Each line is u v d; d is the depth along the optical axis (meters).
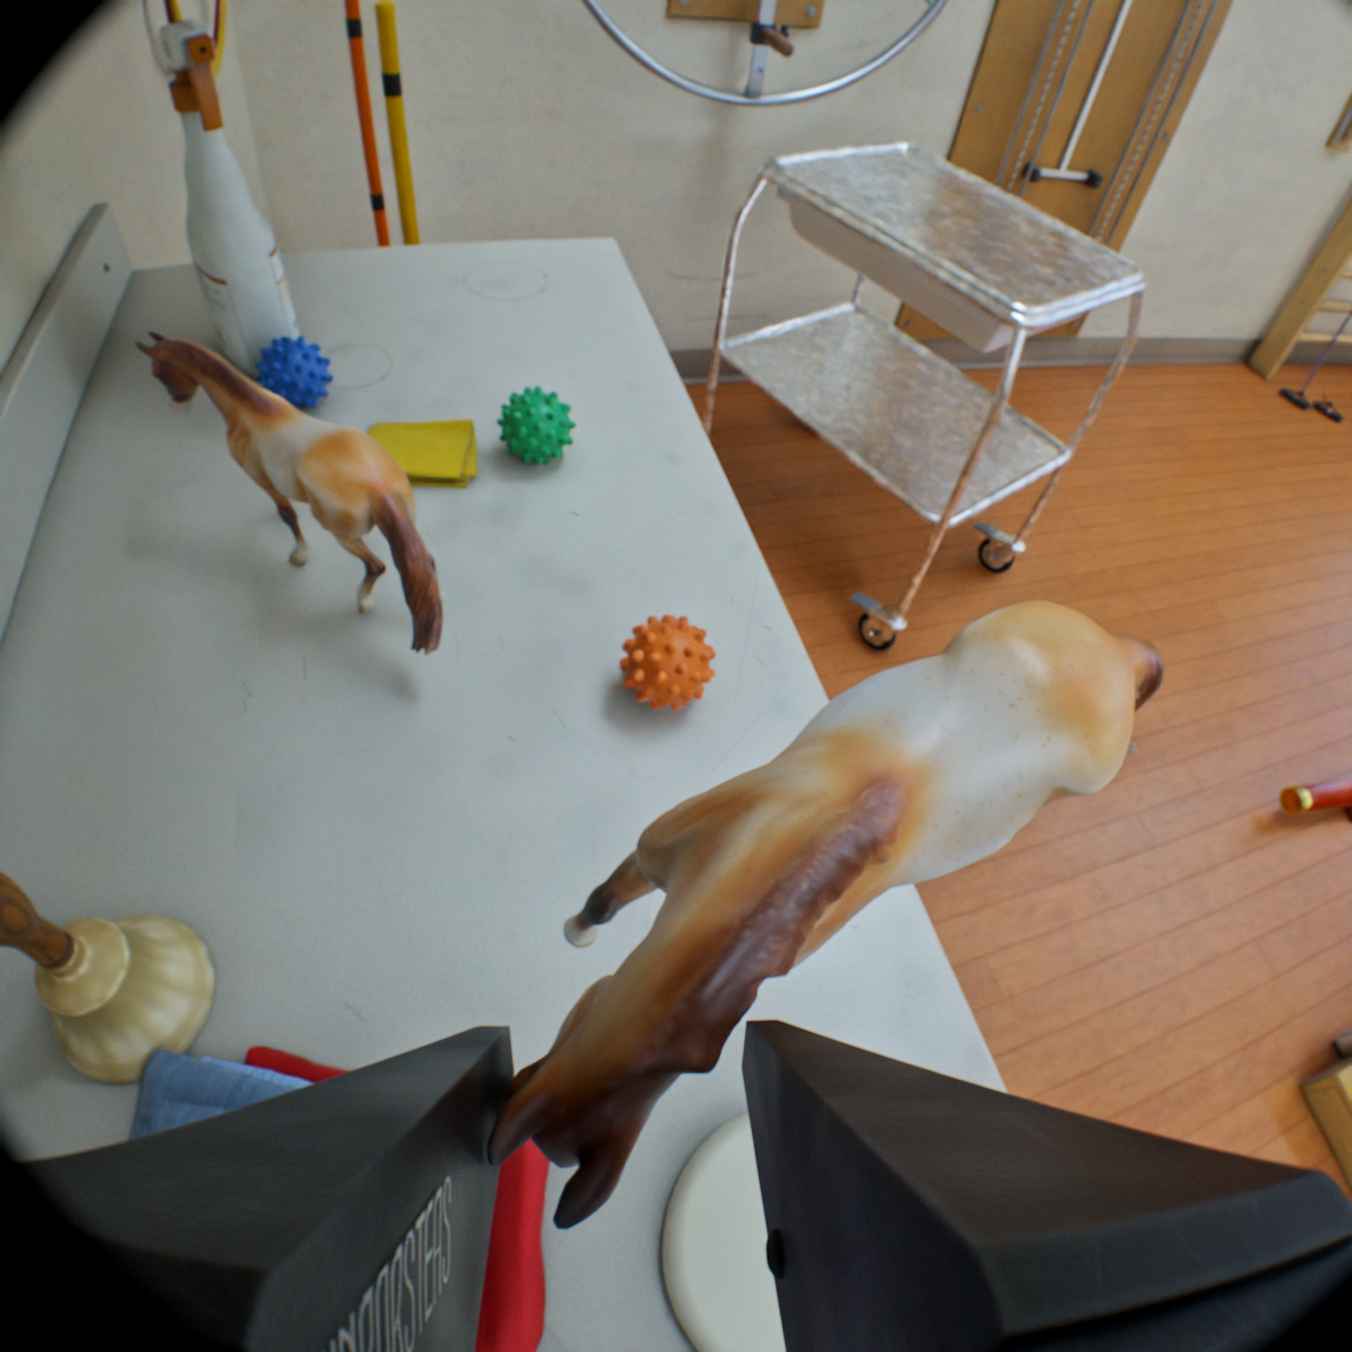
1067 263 1.255
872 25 1.593
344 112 1.419
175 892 0.368
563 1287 0.294
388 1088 0.075
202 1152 0.051
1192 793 1.552
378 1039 0.344
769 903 0.118
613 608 0.527
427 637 0.438
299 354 0.573
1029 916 1.337
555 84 1.510
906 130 1.813
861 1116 0.066
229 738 0.426
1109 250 1.312
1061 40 1.654
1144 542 2.051
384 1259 0.052
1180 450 2.381
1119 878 1.407
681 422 0.669
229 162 0.522
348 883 0.387
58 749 0.403
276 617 0.483
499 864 0.406
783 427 2.133
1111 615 1.850
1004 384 1.151
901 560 1.863
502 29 1.397
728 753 0.469
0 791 0.381
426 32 1.358
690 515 0.597
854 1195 0.061
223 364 0.410
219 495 0.541
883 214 1.260
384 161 1.519
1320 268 2.510
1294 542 2.173
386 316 0.712
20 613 0.453
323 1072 0.322
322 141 1.447
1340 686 1.820
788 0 1.490
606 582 0.541
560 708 0.472
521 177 1.639
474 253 0.809
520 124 1.551
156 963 0.320
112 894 0.361
